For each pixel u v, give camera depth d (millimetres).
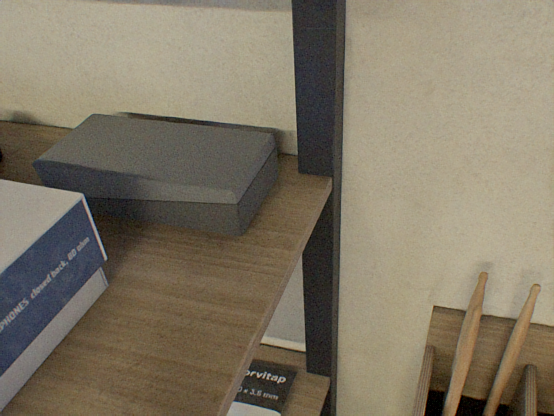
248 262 478
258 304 440
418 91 527
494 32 473
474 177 572
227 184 477
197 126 556
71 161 515
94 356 407
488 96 512
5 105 686
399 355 801
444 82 514
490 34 475
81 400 379
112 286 462
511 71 491
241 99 587
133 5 549
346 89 546
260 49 543
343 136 583
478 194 585
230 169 495
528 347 697
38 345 396
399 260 678
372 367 838
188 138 539
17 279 357
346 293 744
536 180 555
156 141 537
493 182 570
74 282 412
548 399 753
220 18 533
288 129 596
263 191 537
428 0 471
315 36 476
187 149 524
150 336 420
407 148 571
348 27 505
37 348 396
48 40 604
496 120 525
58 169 511
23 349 376
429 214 619
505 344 705
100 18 568
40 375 396
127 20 562
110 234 514
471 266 653
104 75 615
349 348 823
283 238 500
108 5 556
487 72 497
